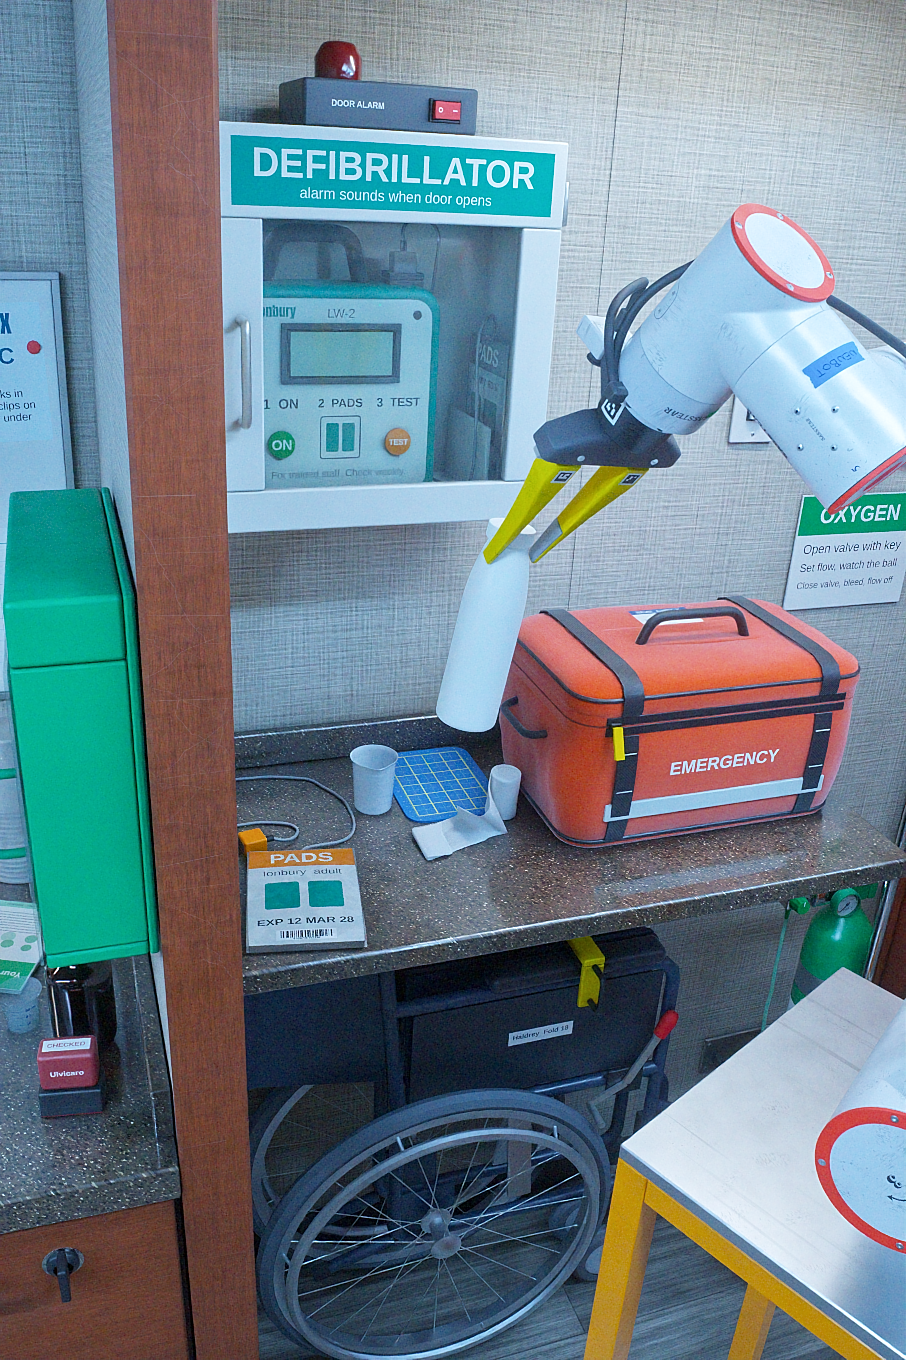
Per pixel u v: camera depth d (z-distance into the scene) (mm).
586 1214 1749
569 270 1388
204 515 758
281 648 1473
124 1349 1091
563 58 1280
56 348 1226
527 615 1572
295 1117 1821
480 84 1263
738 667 1347
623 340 774
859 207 1478
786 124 1398
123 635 794
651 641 1396
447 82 1251
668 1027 1666
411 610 1511
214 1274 1061
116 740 823
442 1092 1607
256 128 1039
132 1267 1047
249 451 1164
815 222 1467
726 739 1356
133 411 715
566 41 1273
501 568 957
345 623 1488
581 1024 1641
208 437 737
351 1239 1973
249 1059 1519
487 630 973
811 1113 1001
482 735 1609
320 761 1538
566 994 1606
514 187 1138
